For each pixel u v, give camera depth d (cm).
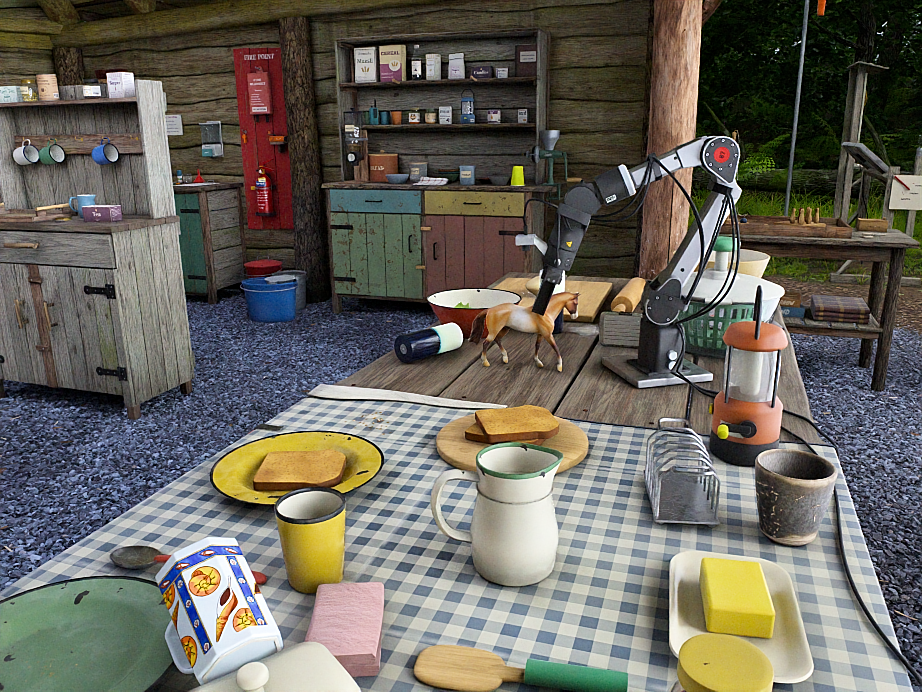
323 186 485.3
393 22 488.2
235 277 562.4
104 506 247.1
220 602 57.9
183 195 521.2
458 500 93.7
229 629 56.4
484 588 75.5
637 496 94.2
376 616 67.5
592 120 463.8
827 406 332.2
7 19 521.0
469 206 456.0
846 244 334.1
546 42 452.7
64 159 340.1
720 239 151.4
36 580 77.0
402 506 92.3
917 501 246.6
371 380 139.6
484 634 68.5
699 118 1564.5
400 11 484.4
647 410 123.6
